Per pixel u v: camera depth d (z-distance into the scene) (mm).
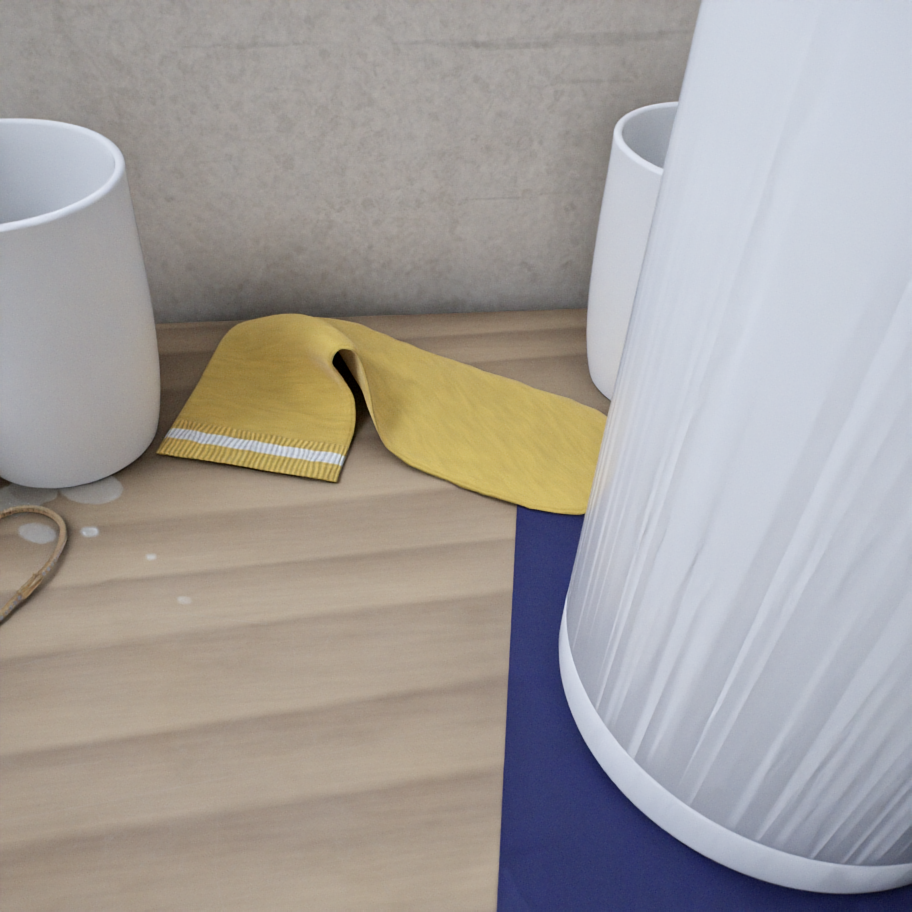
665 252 190
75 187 350
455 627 323
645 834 270
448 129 421
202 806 268
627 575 231
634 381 213
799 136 143
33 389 318
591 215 465
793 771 218
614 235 372
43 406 324
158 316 466
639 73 417
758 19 146
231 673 303
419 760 284
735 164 158
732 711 217
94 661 303
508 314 478
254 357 426
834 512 168
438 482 379
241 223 438
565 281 491
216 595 327
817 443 163
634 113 380
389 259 464
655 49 411
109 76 382
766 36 145
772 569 186
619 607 240
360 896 252
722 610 202
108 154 326
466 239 463
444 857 262
